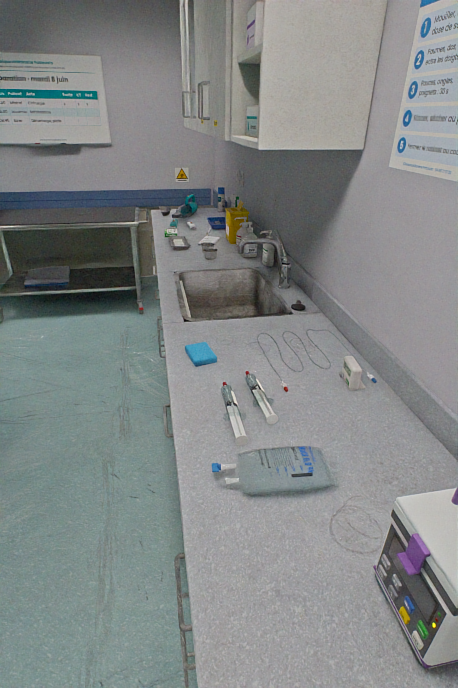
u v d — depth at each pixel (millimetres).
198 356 1160
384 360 1093
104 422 2280
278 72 1009
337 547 676
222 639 555
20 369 2737
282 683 513
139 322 3373
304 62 1008
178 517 1750
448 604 460
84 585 1493
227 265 1929
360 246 1208
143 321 3390
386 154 1041
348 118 1091
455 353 854
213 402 1011
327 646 550
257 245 2230
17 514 1753
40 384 2590
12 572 1532
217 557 658
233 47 1282
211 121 1669
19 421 2278
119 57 3140
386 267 1081
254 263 1959
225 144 3086
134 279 3548
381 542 685
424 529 506
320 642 554
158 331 1578
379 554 666
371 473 817
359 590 615
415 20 894
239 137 1295
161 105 3347
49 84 3133
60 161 3412
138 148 3471
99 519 1736
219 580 626
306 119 1073
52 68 3088
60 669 1267
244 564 648
